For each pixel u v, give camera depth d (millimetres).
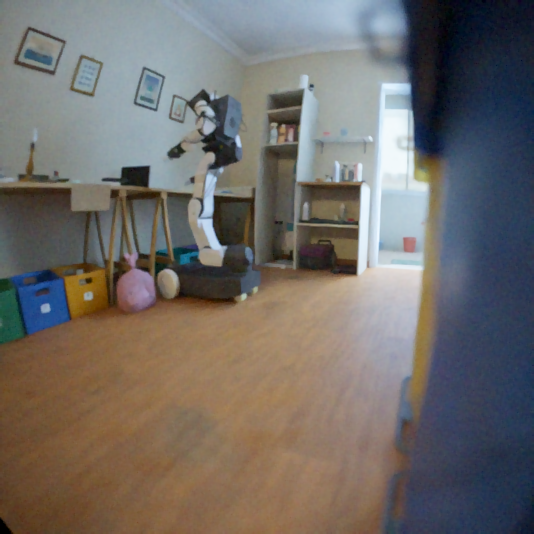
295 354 1079
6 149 478
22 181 483
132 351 797
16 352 358
